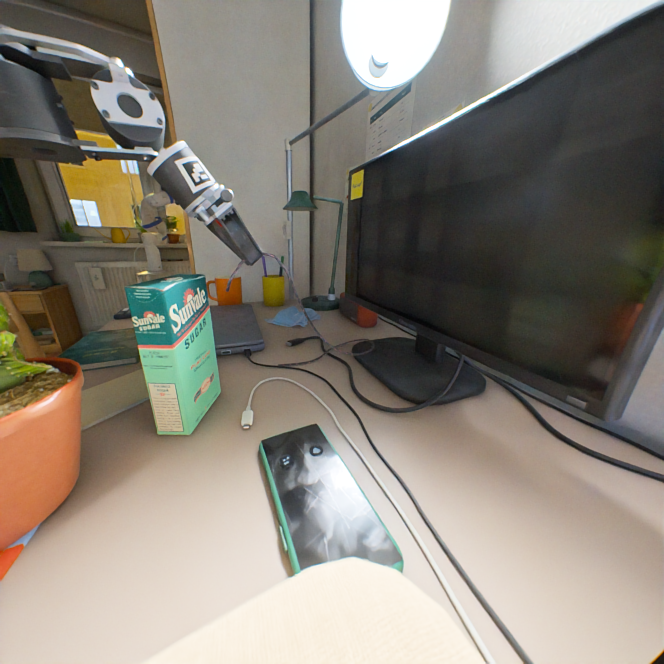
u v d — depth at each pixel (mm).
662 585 182
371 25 512
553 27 364
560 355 234
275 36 1019
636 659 150
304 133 846
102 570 180
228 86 1006
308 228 1279
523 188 249
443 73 517
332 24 917
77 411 216
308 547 181
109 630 156
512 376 276
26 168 2089
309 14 1040
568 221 221
